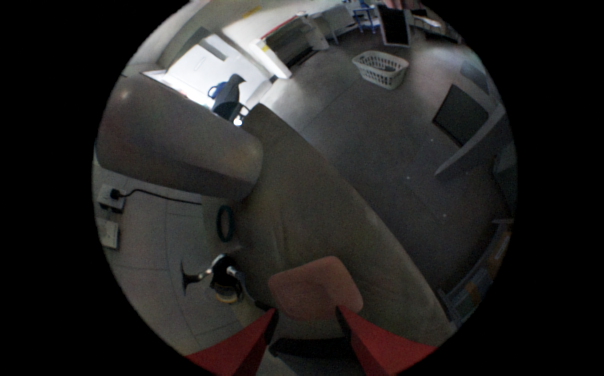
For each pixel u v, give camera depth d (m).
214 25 0.563
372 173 0.894
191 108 0.087
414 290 0.054
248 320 0.131
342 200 0.111
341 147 1.078
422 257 0.538
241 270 0.161
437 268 0.431
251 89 1.946
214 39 0.777
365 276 0.082
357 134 1.022
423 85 0.692
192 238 0.291
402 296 0.057
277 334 0.098
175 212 0.288
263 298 0.127
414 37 0.649
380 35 1.056
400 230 0.692
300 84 1.654
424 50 0.599
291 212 0.136
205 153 0.107
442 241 0.478
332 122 1.184
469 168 0.258
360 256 0.090
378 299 0.068
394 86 0.851
